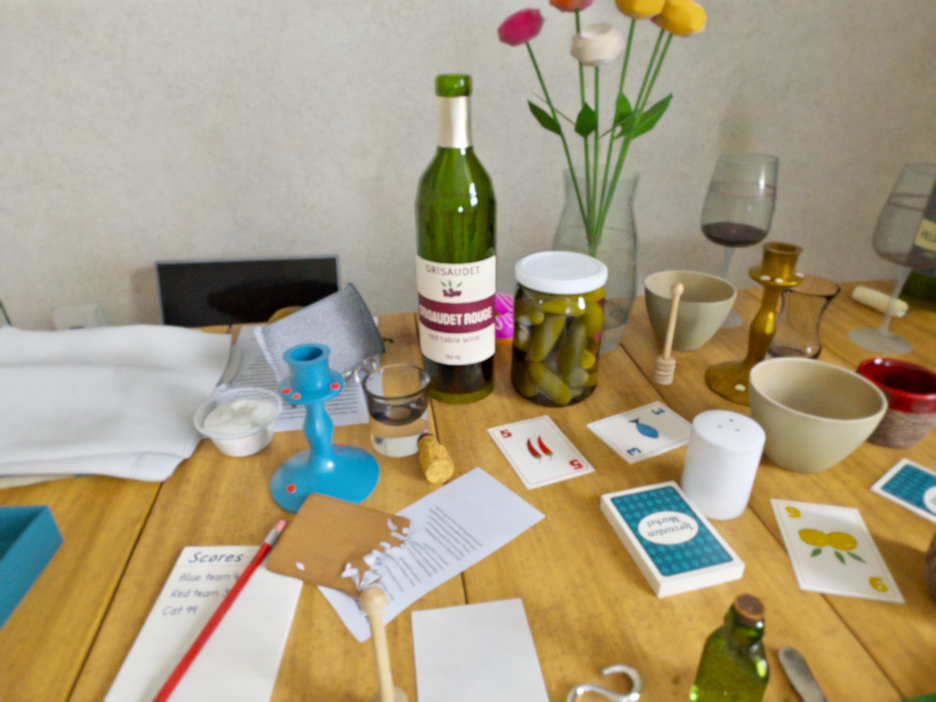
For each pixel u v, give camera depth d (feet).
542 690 1.133
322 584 1.330
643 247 4.299
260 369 2.193
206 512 1.555
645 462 1.721
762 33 3.745
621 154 2.037
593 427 1.858
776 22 3.728
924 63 3.995
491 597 1.319
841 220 4.448
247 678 1.142
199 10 3.237
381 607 0.892
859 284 2.880
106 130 3.432
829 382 1.750
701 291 2.394
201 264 3.596
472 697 1.122
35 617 1.282
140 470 1.633
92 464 1.614
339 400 2.009
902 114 4.137
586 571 1.380
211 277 3.613
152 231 3.726
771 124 4.025
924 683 1.142
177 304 3.624
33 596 1.330
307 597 1.322
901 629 1.244
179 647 1.200
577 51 1.744
